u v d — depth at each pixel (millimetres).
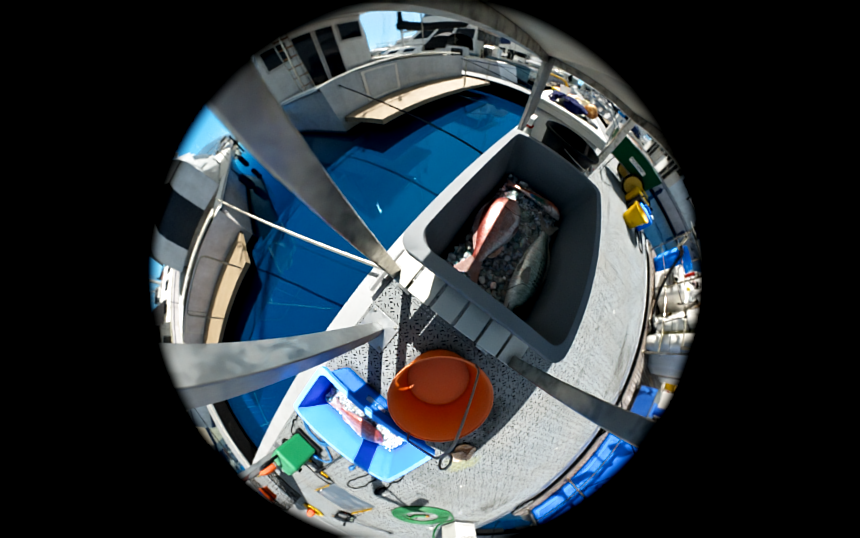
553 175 396
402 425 412
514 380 630
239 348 104
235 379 70
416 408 546
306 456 375
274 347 167
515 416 560
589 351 604
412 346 702
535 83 293
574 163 351
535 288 347
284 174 77
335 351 325
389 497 372
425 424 464
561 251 379
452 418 493
